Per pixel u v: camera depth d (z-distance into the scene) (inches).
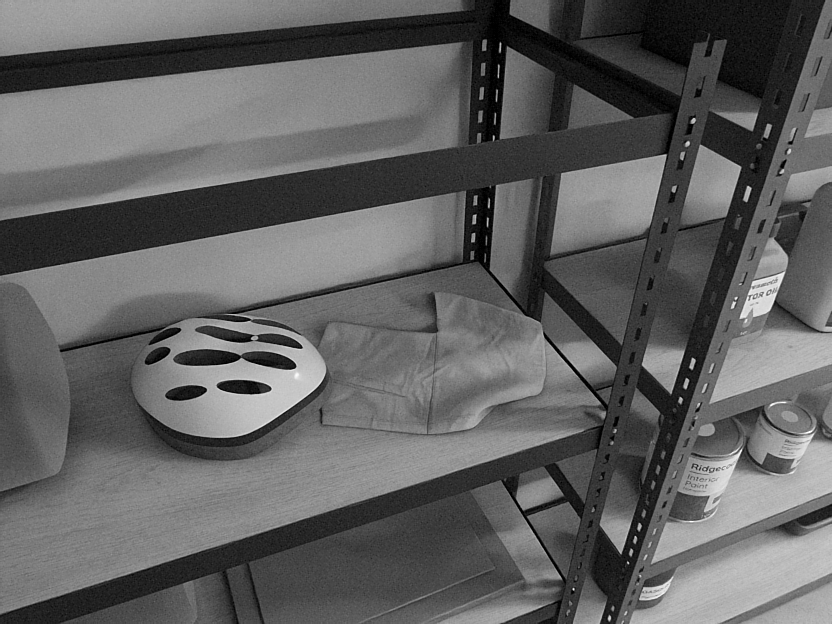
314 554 48.75
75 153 36.85
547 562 49.39
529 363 40.58
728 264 33.62
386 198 23.44
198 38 34.59
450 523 50.84
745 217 31.94
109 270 41.34
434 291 46.76
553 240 53.61
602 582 65.67
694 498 51.27
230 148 39.88
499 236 51.32
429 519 51.13
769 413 55.78
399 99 42.09
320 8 37.34
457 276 48.26
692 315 47.22
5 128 34.90
